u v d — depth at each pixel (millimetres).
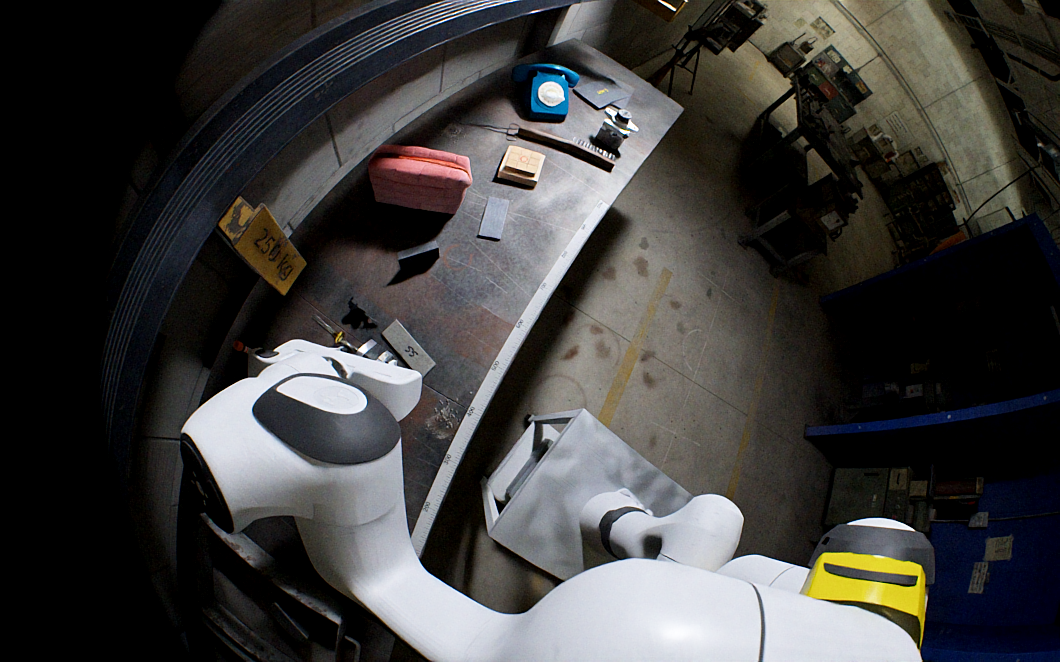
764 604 95
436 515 453
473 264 589
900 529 149
